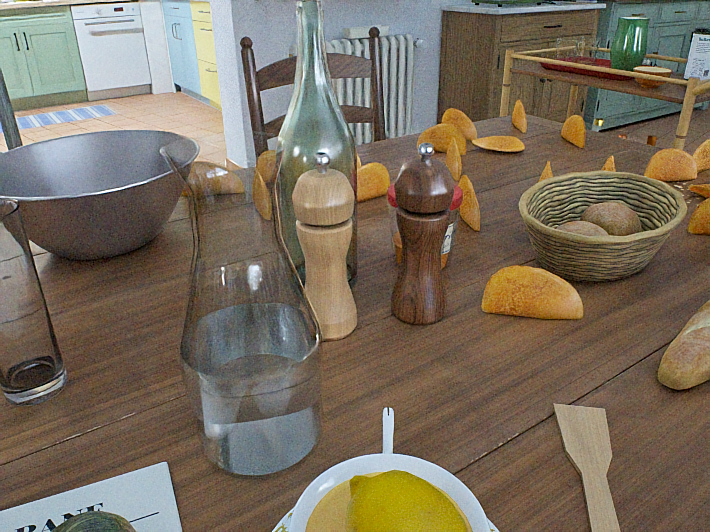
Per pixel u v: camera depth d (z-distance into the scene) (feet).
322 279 1.689
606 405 1.480
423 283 1.778
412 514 0.791
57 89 16.498
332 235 1.604
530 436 1.390
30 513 1.185
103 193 1.936
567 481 1.264
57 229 2.028
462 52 10.844
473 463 1.320
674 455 1.320
